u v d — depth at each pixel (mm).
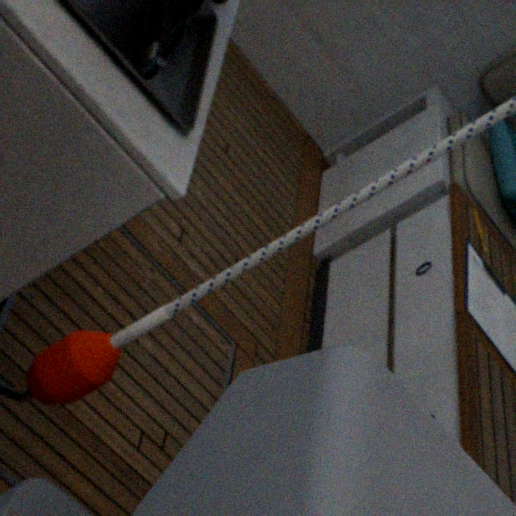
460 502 138
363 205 3398
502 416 2646
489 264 3101
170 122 1503
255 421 133
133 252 2574
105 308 2389
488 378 2683
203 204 2950
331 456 119
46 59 1346
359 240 3346
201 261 2810
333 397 129
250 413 135
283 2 3530
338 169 3663
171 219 2780
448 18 3570
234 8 1867
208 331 2689
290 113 3723
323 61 3638
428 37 3602
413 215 3240
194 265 2773
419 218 3210
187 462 133
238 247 3004
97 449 2164
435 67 3657
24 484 159
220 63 1722
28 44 1336
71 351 1090
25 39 1332
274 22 3564
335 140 3789
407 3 3541
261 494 118
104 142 1406
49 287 2264
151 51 1498
